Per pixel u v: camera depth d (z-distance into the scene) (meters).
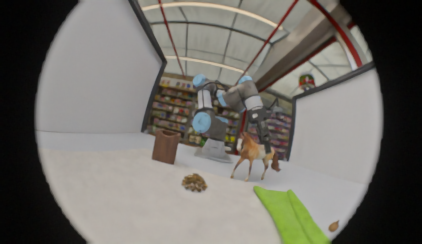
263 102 3.717
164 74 3.295
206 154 0.512
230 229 0.089
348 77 0.171
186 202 0.142
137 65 0.443
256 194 0.198
